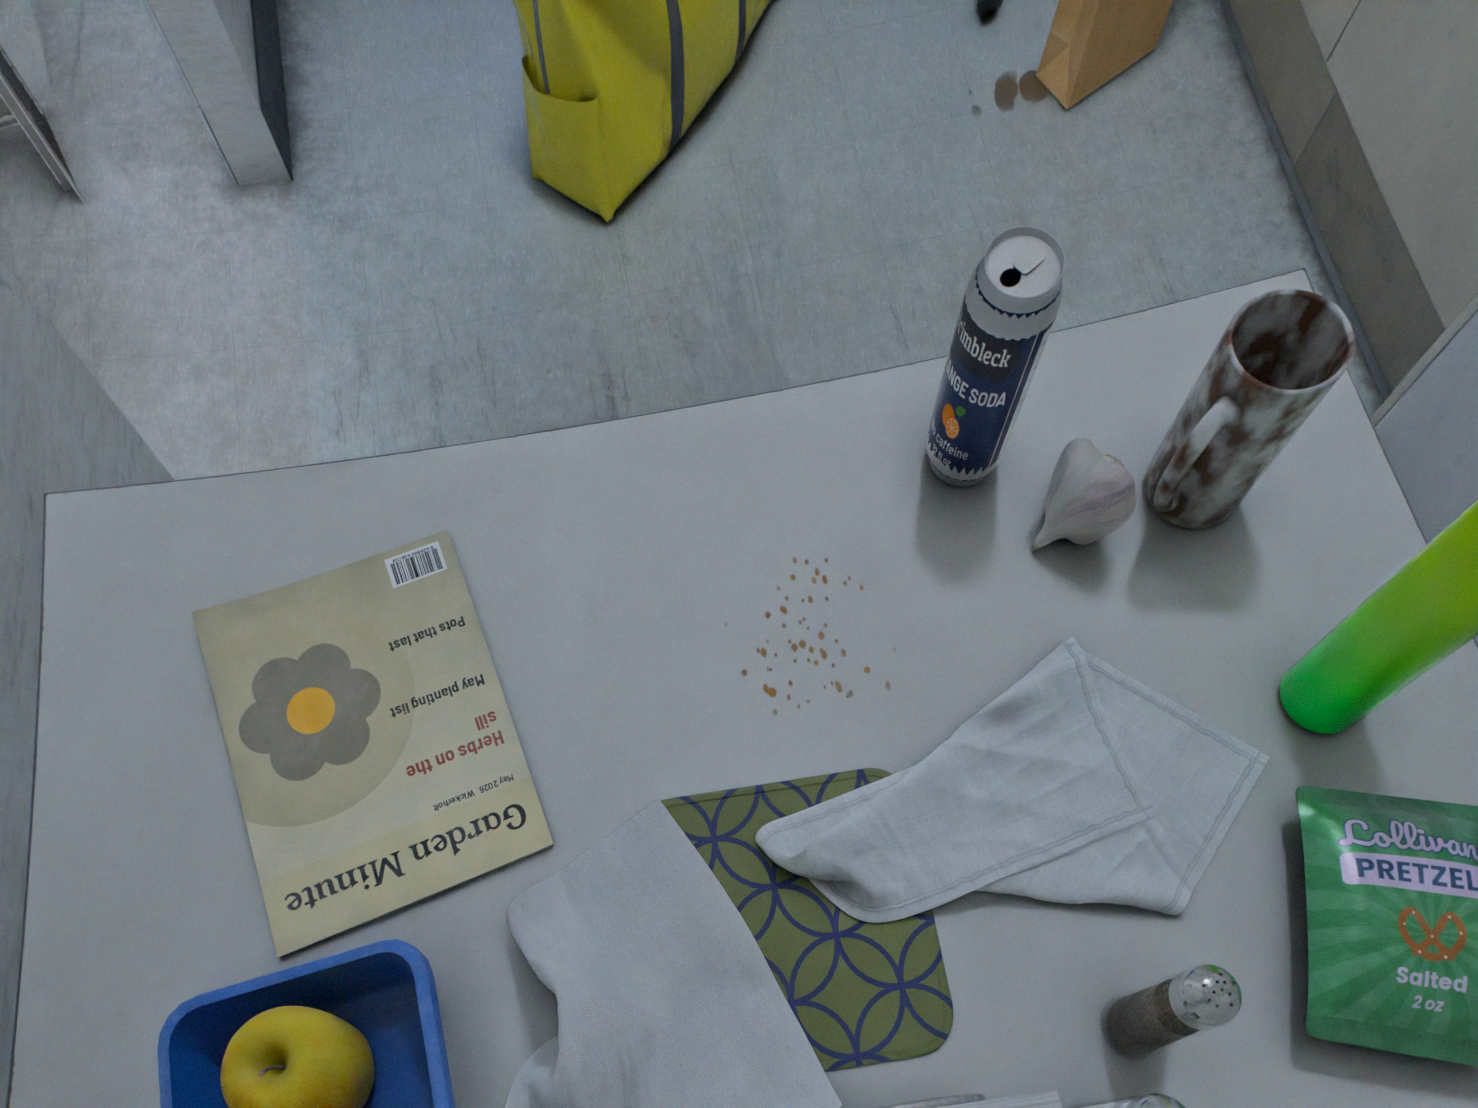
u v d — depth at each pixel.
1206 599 0.561
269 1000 0.464
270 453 1.563
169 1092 0.435
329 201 1.734
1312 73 1.629
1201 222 1.669
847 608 0.567
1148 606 0.561
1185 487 0.552
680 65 1.630
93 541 0.590
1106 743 0.530
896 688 0.548
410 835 0.519
